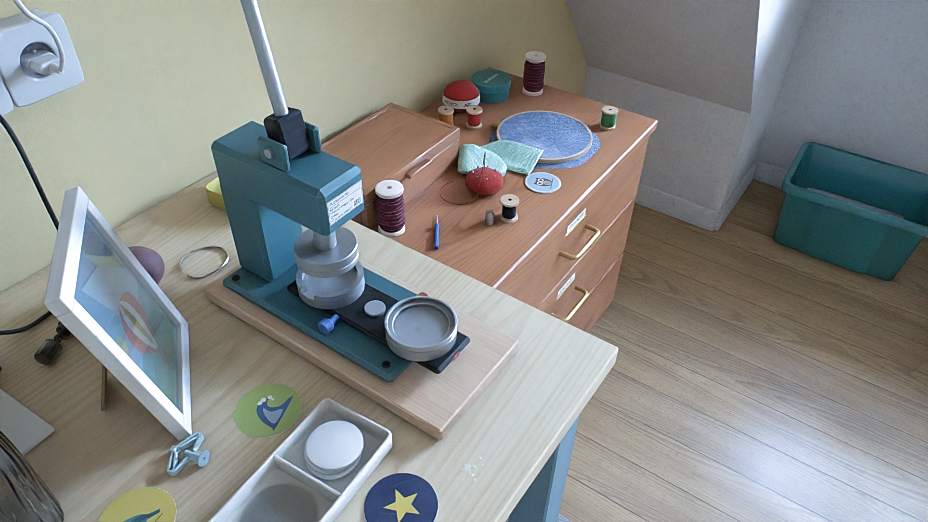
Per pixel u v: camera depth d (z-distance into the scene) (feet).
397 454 2.248
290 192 2.254
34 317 2.683
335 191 2.222
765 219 7.276
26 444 2.230
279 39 3.500
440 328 2.414
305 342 2.517
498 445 2.280
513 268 3.555
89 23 2.679
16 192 2.698
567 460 3.015
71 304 1.837
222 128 3.418
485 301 2.793
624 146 4.459
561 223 3.895
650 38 5.905
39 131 2.680
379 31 4.114
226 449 2.251
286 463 2.139
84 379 2.458
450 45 4.792
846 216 6.353
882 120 6.787
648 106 6.808
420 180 3.980
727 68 5.753
